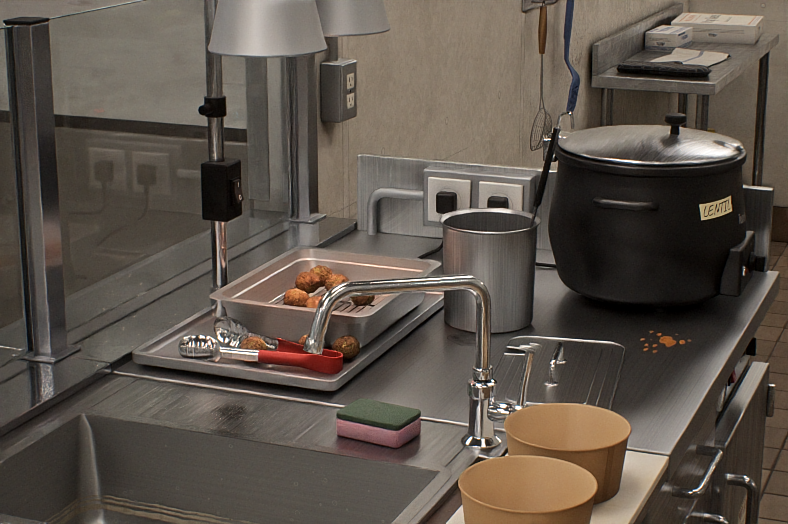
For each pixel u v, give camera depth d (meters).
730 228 2.470
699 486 2.118
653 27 5.669
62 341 2.270
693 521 2.303
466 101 3.931
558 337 2.394
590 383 2.165
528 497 1.752
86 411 2.089
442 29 3.717
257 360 2.218
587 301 2.574
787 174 6.405
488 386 1.949
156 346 2.304
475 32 3.941
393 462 1.923
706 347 2.347
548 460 1.740
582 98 4.969
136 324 2.407
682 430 2.026
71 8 3.621
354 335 2.278
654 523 2.021
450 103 3.822
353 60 3.132
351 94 3.123
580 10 4.842
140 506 2.084
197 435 2.022
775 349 5.156
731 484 2.456
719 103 6.438
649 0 5.708
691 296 2.476
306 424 2.047
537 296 2.602
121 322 2.417
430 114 3.700
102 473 2.096
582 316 2.496
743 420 2.550
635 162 2.408
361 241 2.944
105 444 2.082
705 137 2.522
